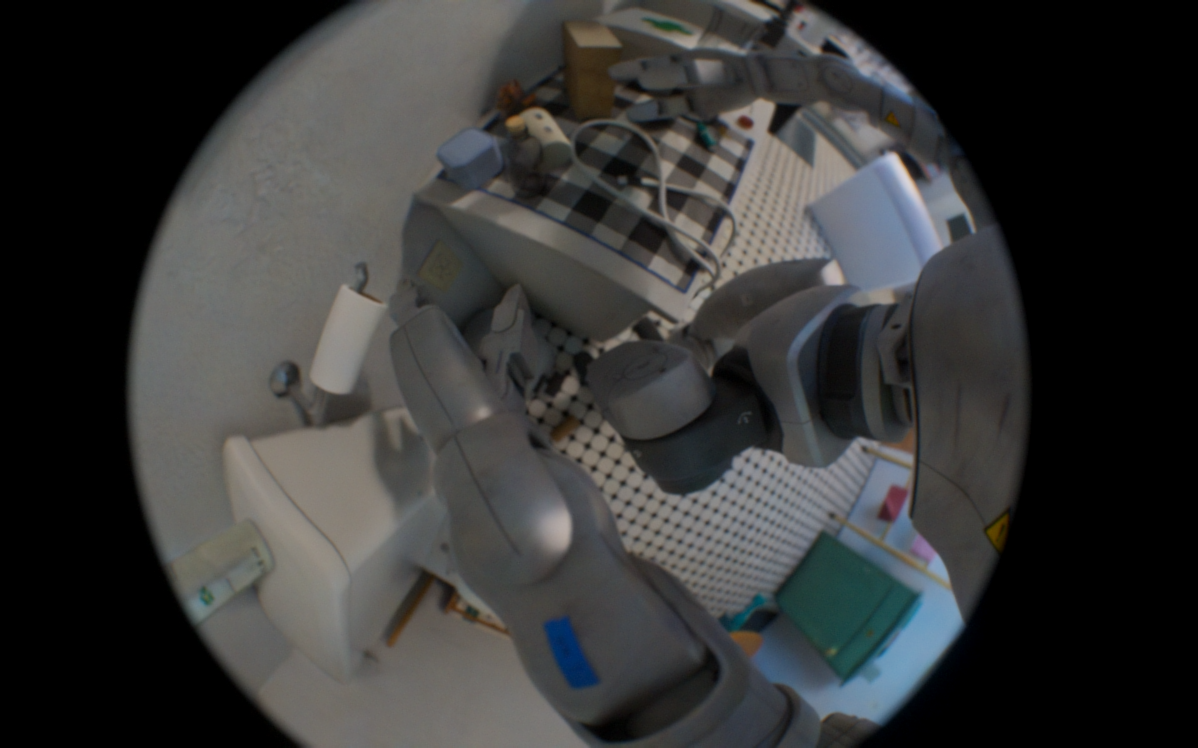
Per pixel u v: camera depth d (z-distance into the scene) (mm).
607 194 251
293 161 78
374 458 279
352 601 154
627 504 922
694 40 137
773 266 253
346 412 346
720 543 951
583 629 50
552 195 249
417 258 342
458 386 102
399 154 184
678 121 242
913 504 52
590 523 72
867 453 959
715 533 945
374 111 112
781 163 831
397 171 201
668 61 127
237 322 106
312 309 203
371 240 237
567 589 61
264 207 80
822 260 196
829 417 121
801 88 65
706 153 247
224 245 57
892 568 515
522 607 60
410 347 107
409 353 105
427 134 194
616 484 915
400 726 191
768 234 862
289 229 122
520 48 159
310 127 67
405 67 90
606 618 51
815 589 753
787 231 862
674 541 941
